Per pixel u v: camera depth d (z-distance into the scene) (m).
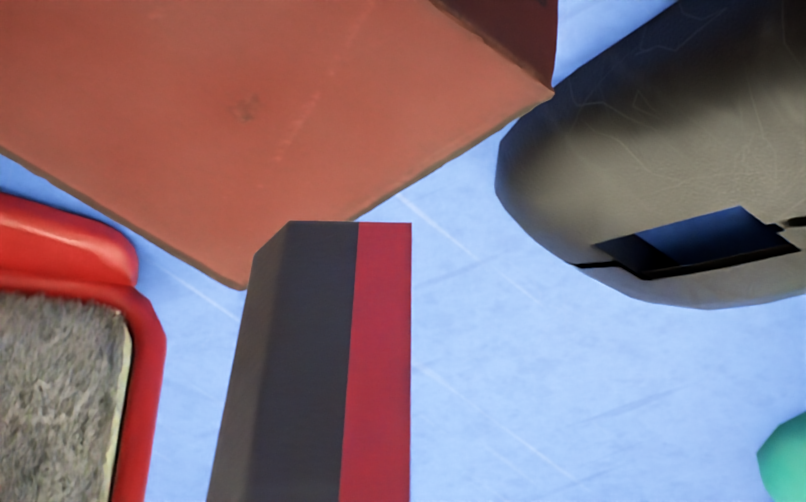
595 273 0.269
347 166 0.182
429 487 0.335
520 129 0.250
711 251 0.273
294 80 0.172
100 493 0.262
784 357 0.294
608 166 0.241
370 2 0.164
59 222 0.270
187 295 0.290
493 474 0.330
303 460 0.077
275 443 0.078
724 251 0.272
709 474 0.325
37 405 0.267
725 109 0.225
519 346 0.296
